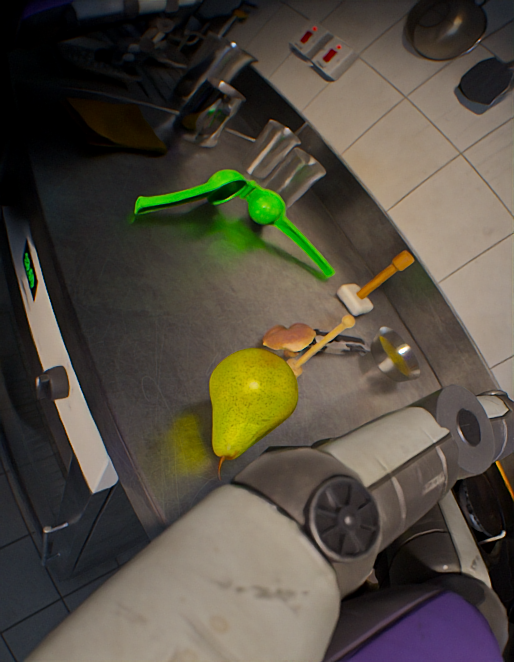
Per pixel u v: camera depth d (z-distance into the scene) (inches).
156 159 14.32
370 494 3.10
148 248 12.52
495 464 21.20
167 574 2.30
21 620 29.84
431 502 4.09
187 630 2.03
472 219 22.21
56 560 28.55
